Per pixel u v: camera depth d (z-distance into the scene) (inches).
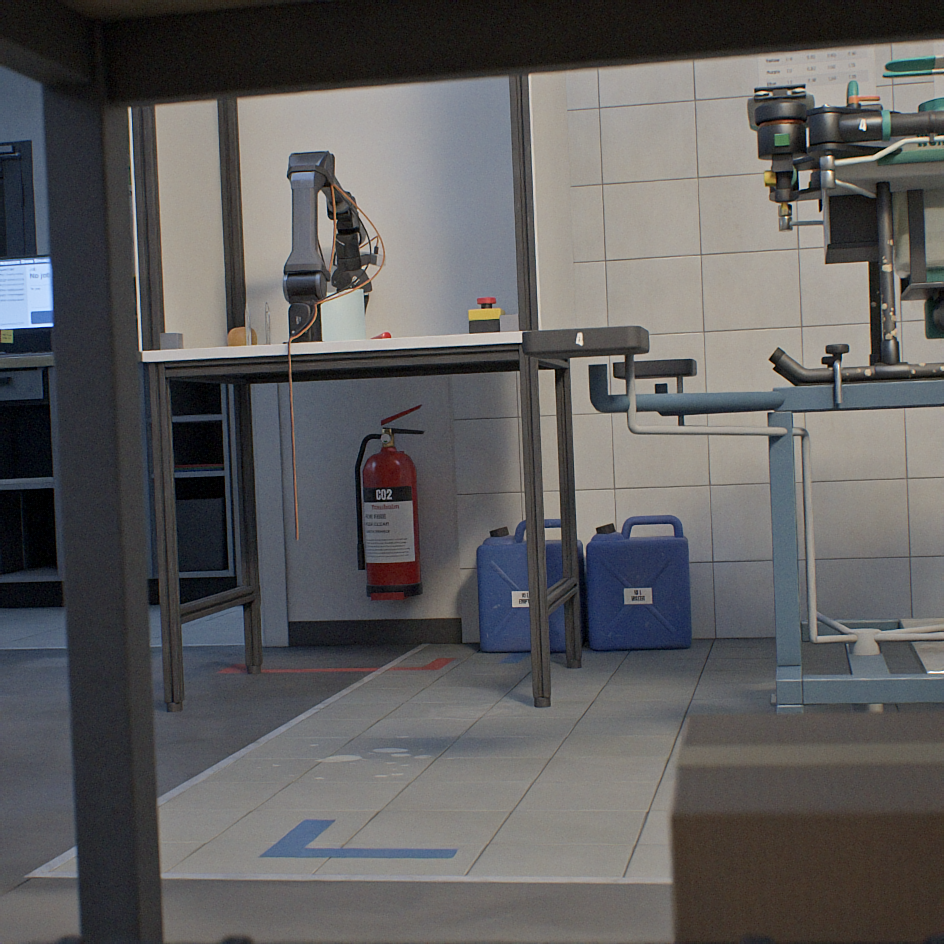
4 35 35.23
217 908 80.15
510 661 163.70
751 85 172.62
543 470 177.76
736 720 35.56
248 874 86.05
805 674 147.29
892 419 170.85
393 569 174.33
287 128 162.23
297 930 75.97
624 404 97.22
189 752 121.76
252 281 163.25
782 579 107.38
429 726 128.60
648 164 174.83
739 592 174.23
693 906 27.24
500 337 134.67
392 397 180.65
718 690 140.36
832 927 26.91
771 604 173.64
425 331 160.36
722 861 27.15
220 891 83.20
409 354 136.42
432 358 136.10
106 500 39.89
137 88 39.88
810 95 110.17
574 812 97.34
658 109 174.49
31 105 321.96
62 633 206.81
